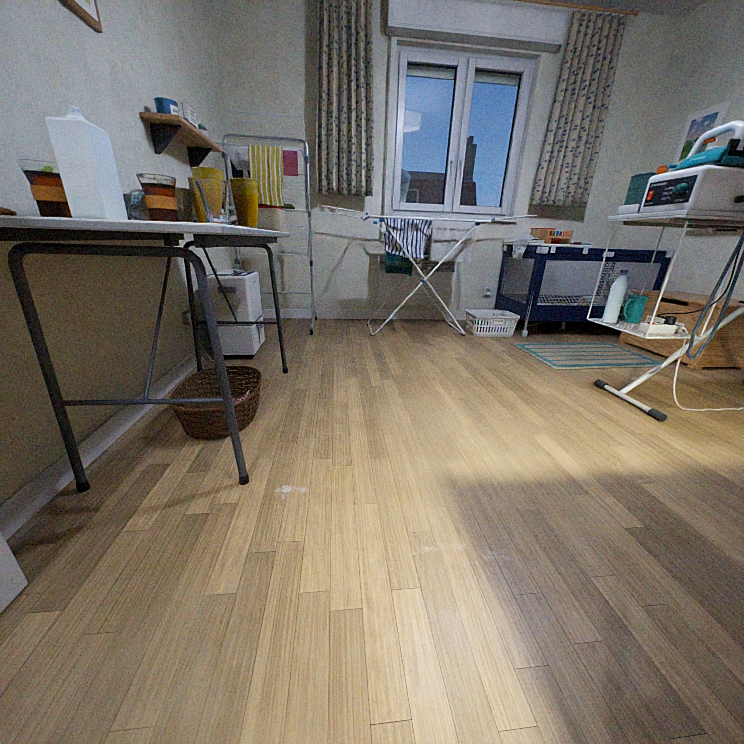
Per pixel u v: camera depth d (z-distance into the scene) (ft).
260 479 3.553
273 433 4.392
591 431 4.705
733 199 3.976
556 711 1.859
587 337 9.619
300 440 4.261
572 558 2.776
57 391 2.917
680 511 3.317
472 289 10.972
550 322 11.350
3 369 2.782
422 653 2.100
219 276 6.271
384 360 7.206
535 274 8.820
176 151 5.862
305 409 5.034
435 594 2.455
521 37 8.243
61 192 2.342
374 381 6.118
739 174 3.873
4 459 2.783
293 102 8.588
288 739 1.721
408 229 7.979
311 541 2.848
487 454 4.110
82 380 3.645
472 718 1.821
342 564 2.657
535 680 1.989
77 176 2.188
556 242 9.012
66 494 3.261
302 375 6.272
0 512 2.708
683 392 6.109
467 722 1.805
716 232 8.036
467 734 1.761
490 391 5.871
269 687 1.917
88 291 3.746
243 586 2.464
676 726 1.817
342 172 8.796
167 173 5.539
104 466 3.667
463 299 11.069
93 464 3.692
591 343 8.978
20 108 2.956
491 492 3.483
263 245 5.456
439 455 4.058
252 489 3.409
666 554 2.843
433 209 10.077
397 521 3.082
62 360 3.382
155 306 5.132
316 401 5.293
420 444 4.265
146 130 4.933
